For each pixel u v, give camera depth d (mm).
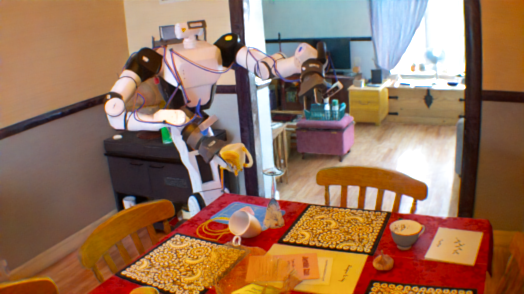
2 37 2400
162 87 2105
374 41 5952
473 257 1251
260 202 1825
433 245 1361
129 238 3162
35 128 2698
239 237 1493
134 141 3098
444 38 5776
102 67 3218
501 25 2242
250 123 3124
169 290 1255
